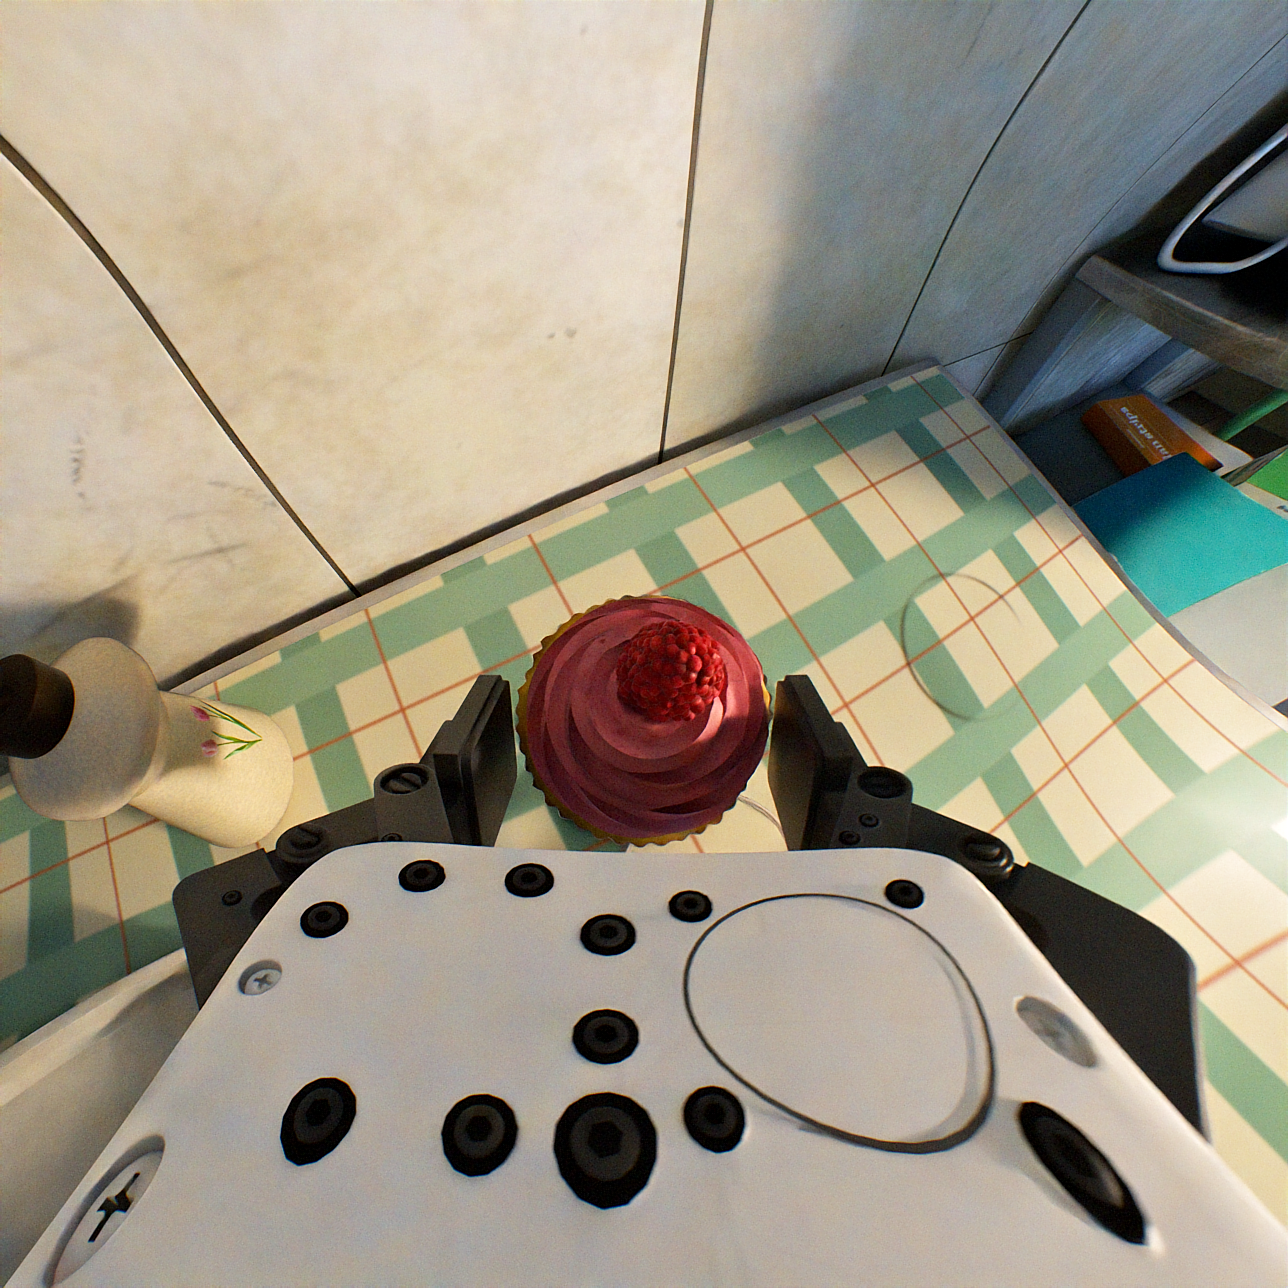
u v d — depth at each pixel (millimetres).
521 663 298
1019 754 259
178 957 210
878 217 251
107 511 196
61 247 120
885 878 65
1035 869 78
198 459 203
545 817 265
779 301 282
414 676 297
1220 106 294
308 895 67
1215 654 543
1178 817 238
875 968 51
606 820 131
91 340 142
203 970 68
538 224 190
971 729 268
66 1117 206
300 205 145
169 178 120
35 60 98
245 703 294
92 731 154
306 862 90
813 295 288
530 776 273
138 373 160
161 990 222
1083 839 237
